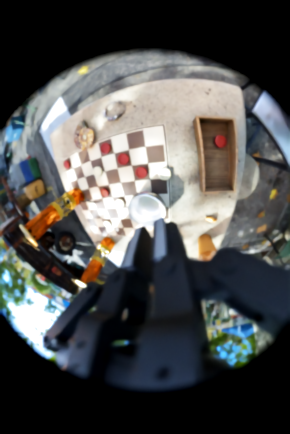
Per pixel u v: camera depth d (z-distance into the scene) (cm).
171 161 25.9
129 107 17.5
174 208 34.9
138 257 5.2
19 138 64.9
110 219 43.9
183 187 29.9
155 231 5.9
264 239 112.5
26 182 91.8
